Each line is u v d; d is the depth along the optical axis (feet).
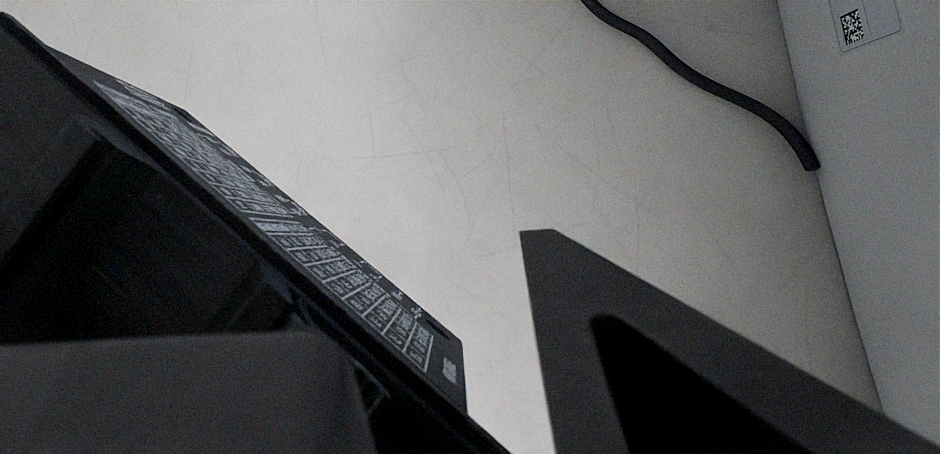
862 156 0.876
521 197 1.137
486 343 1.126
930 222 0.776
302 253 0.301
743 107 1.043
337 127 1.253
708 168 1.058
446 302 1.154
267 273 0.249
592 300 0.210
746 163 1.044
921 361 0.841
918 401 0.864
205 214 0.268
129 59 1.414
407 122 1.213
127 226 0.276
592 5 1.119
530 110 1.150
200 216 0.269
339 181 1.239
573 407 0.173
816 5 0.929
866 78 0.844
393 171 1.210
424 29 1.224
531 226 1.126
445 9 1.217
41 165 0.254
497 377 1.115
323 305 0.258
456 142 1.182
